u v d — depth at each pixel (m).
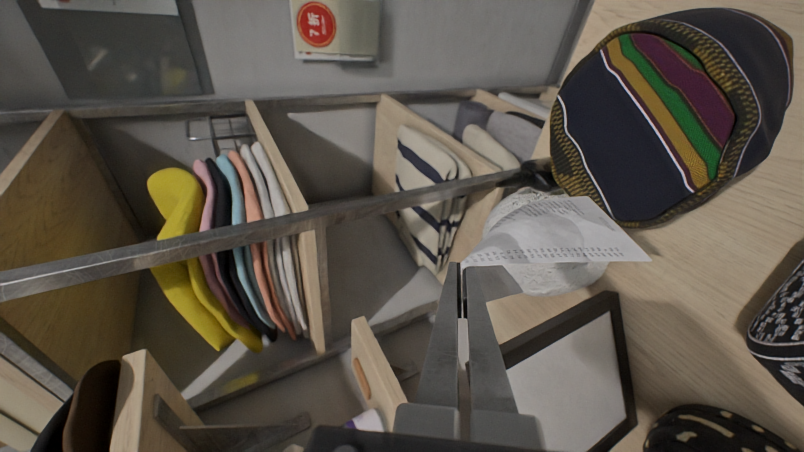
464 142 0.883
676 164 0.272
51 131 0.547
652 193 0.295
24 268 0.310
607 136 0.316
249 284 0.519
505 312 0.677
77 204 0.570
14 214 0.408
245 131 0.778
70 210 0.542
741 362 0.348
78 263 0.322
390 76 0.941
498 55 1.081
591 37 0.406
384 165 0.998
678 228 0.370
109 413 0.333
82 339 0.482
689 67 0.255
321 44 0.783
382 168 1.016
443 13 0.904
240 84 0.771
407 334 0.728
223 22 0.686
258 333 0.622
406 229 0.820
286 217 0.415
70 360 0.442
